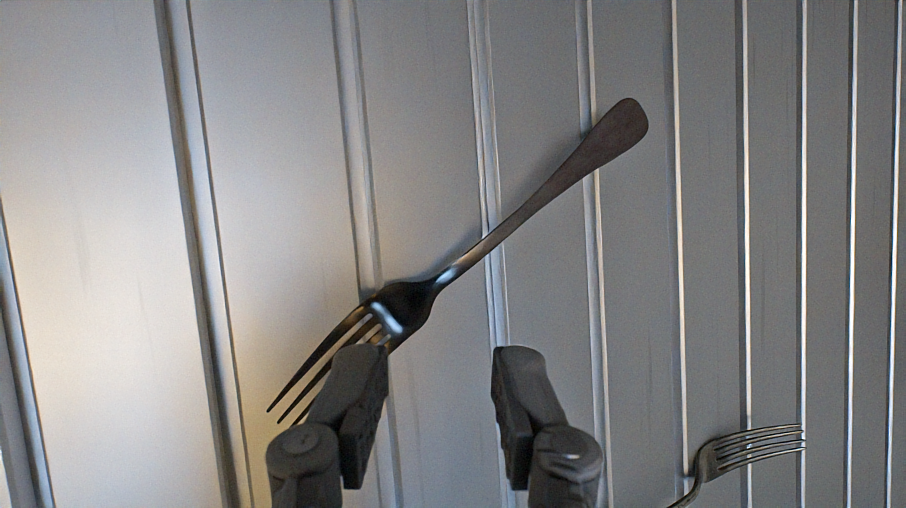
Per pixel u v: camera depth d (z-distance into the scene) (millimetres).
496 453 214
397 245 188
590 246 237
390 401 193
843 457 344
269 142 166
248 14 161
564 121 218
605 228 232
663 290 251
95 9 143
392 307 184
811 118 295
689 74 249
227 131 160
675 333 264
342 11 185
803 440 273
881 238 338
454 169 196
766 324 290
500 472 230
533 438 91
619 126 196
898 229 347
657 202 245
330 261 177
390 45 182
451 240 198
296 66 168
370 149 181
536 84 210
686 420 265
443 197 195
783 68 280
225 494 169
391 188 185
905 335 362
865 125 320
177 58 163
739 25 267
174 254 156
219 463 167
